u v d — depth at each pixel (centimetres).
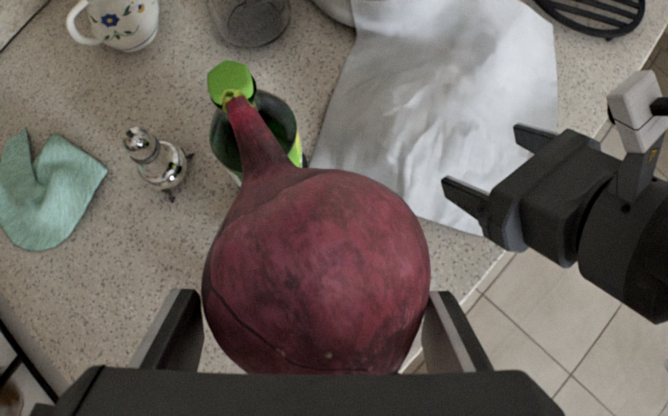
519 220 37.6
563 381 131.2
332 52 56.2
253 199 15.7
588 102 53.6
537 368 132.5
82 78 57.3
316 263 13.6
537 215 35.6
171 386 10.0
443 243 50.9
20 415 52.6
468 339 13.8
